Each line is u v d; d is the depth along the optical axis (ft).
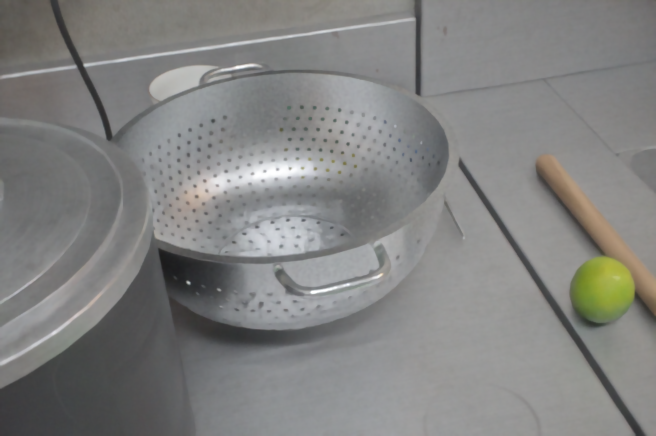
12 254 1.355
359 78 2.492
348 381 2.085
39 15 2.845
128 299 1.411
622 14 3.230
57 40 2.906
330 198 2.589
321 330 2.237
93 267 1.364
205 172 2.573
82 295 1.308
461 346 2.161
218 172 2.595
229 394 2.072
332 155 2.620
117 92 2.968
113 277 1.348
